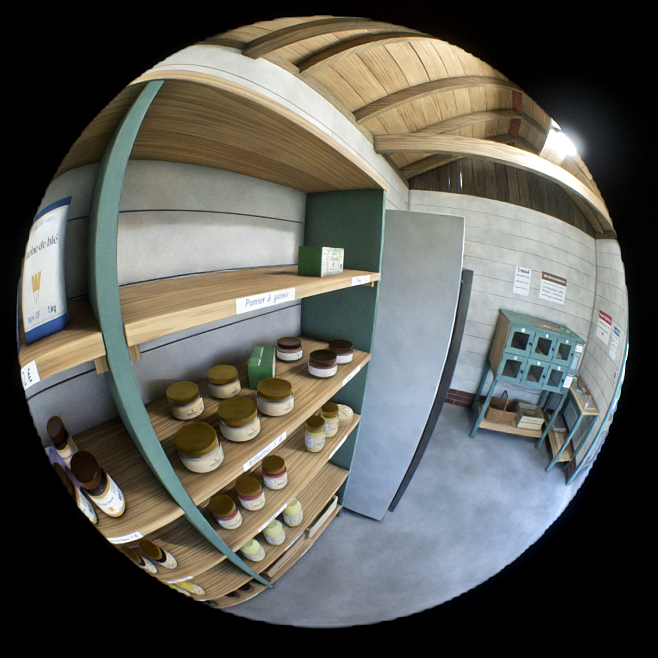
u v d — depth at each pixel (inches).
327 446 31.45
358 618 11.78
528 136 39.11
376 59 22.44
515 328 63.26
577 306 58.86
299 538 33.05
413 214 30.44
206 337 25.13
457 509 47.03
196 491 11.27
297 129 13.20
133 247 15.59
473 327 92.15
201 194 20.17
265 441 17.27
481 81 19.70
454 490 54.91
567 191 44.93
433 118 46.26
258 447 16.52
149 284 16.80
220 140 13.71
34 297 3.31
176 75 3.94
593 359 46.79
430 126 50.41
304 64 22.19
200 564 10.52
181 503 9.82
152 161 14.01
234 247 26.00
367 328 34.74
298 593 24.15
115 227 5.90
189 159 16.33
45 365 3.45
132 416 7.63
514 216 70.16
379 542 41.05
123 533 4.58
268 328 34.27
